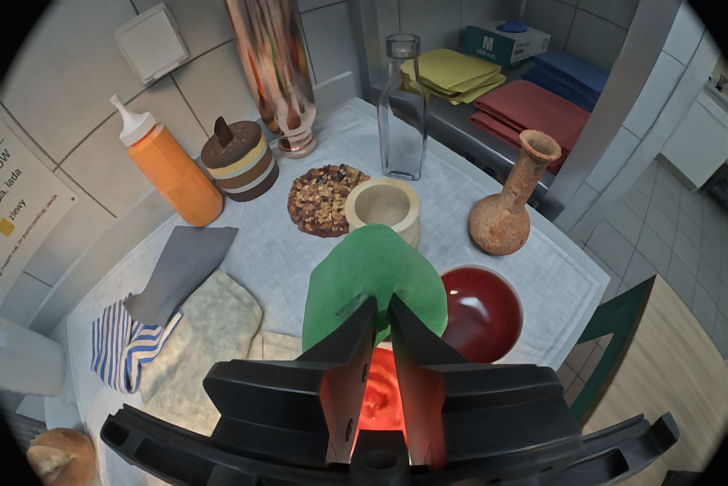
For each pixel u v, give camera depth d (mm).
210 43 239
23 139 126
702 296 852
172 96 254
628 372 170
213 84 283
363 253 138
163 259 292
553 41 488
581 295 219
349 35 353
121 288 279
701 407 117
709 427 99
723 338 674
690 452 97
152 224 327
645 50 92
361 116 393
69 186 210
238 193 307
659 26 71
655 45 83
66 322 259
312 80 379
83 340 241
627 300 250
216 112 315
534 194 289
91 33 126
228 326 214
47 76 114
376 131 368
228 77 290
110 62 167
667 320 182
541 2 426
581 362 886
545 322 213
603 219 1221
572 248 247
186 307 231
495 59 433
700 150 982
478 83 350
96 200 255
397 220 249
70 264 262
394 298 114
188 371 195
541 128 282
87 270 272
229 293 241
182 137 303
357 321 94
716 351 140
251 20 171
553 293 225
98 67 159
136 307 243
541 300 223
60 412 182
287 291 256
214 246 291
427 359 70
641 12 75
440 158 327
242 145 267
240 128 287
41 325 229
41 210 186
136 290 274
